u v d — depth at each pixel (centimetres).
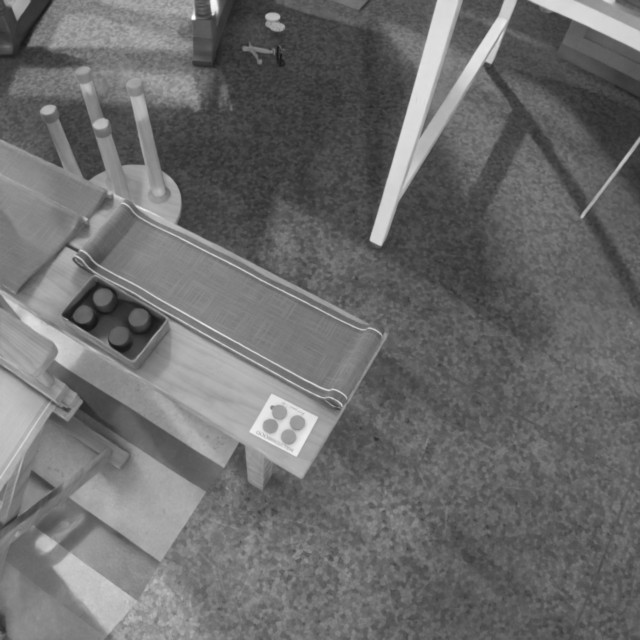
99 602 122.1
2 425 93.4
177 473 133.5
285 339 96.5
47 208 107.7
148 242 105.0
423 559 124.1
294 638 118.4
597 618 116.6
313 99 180.8
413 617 119.2
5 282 100.3
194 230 160.4
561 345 143.9
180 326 98.2
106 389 142.2
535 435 134.6
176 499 131.1
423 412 137.8
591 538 124.0
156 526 128.7
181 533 128.0
